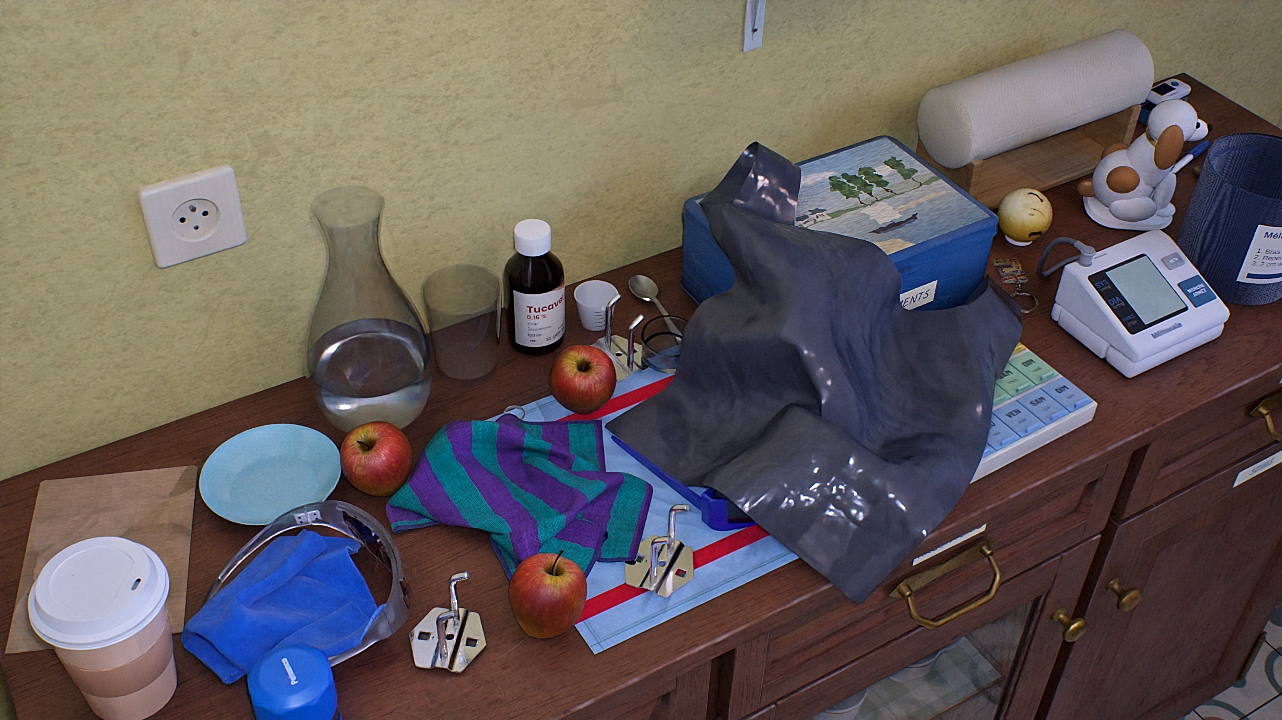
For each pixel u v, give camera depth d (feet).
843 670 4.199
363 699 3.379
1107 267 4.415
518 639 3.528
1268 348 4.485
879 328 4.183
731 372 4.048
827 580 3.704
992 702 5.585
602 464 3.984
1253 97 6.315
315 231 3.997
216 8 3.443
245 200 3.812
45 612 3.037
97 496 3.846
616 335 4.411
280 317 4.113
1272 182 4.740
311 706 3.119
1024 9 5.093
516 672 3.452
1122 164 4.840
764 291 3.993
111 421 4.010
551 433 4.079
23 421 3.852
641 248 4.761
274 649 3.214
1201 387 4.333
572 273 4.654
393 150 3.976
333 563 3.603
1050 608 4.774
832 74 4.755
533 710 3.370
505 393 4.216
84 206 3.568
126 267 3.738
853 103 4.900
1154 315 4.347
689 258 4.514
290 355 4.218
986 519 3.955
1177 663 5.896
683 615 3.601
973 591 4.358
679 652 3.513
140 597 3.085
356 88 3.790
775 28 4.487
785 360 3.920
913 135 5.181
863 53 4.776
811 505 3.651
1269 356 4.456
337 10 3.622
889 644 4.272
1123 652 5.450
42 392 3.829
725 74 4.490
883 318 4.205
